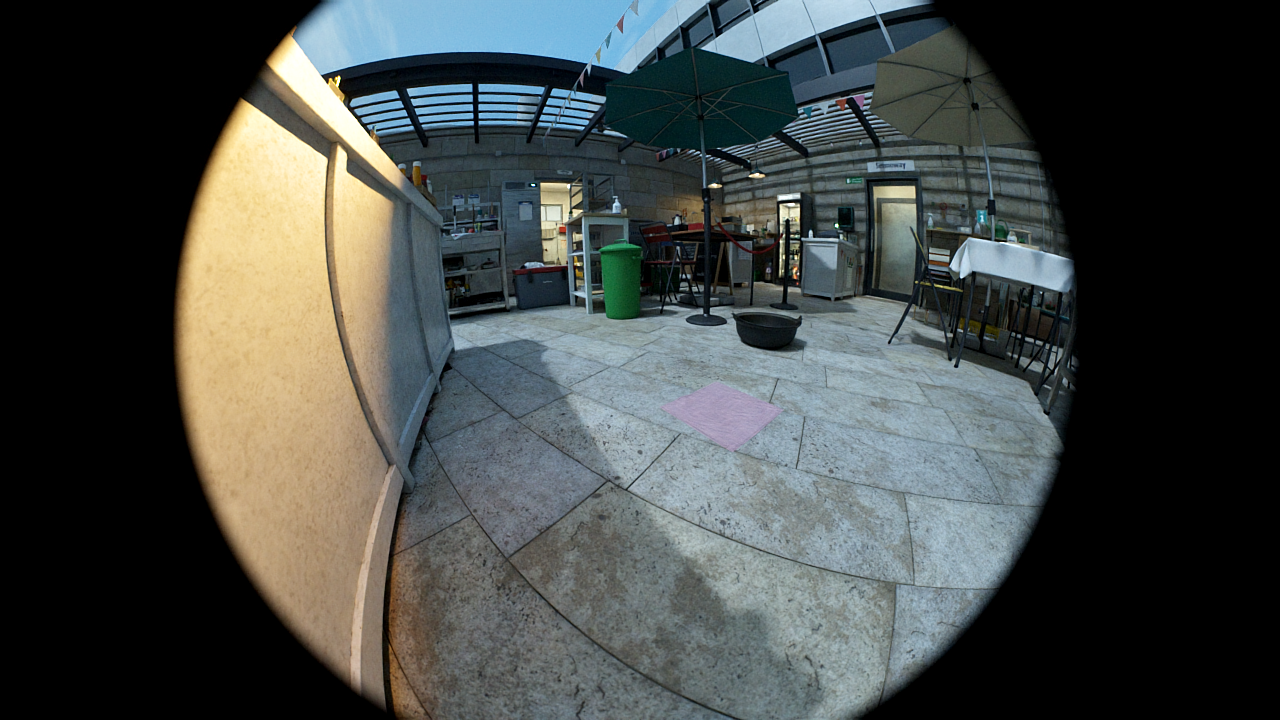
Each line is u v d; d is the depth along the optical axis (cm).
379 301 50.4
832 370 100.7
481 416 78.2
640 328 182.6
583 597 28.0
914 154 214.9
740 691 11.4
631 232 312.1
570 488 51.7
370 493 28.8
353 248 36.8
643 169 514.3
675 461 59.7
